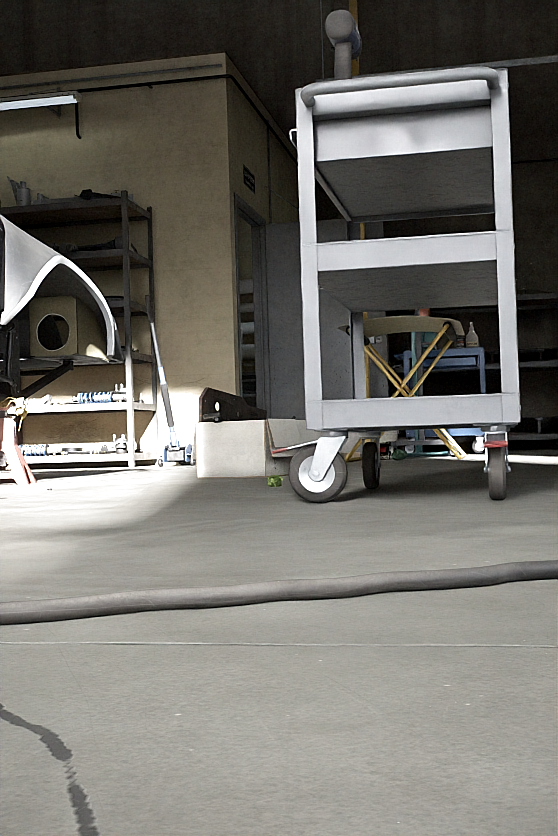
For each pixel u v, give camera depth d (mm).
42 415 8598
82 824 370
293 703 533
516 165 11324
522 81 11328
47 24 12418
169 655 667
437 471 4398
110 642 721
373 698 538
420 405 2241
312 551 1285
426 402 2239
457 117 2274
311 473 2325
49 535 1660
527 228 11289
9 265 3903
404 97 2260
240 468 4393
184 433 8359
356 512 1977
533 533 1432
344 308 9305
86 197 8003
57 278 4745
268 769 426
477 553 1204
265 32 11897
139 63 8489
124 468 7446
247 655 659
